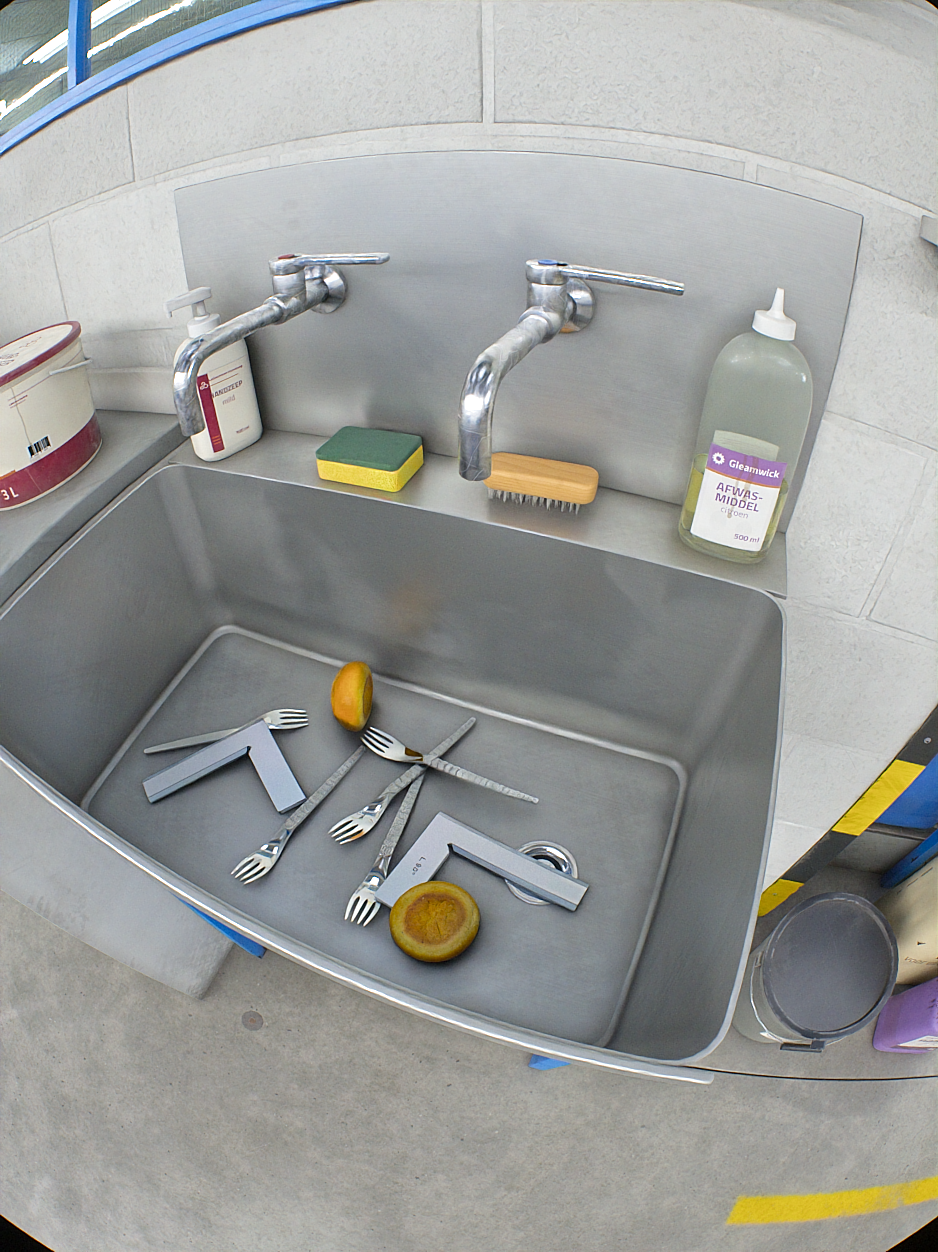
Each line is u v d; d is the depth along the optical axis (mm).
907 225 278
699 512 453
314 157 408
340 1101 801
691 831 488
